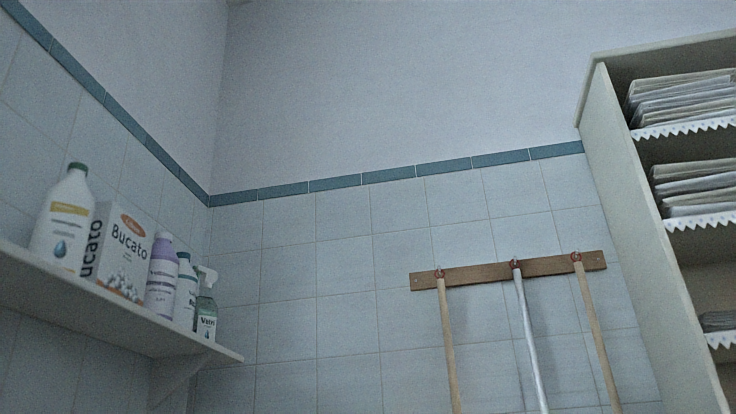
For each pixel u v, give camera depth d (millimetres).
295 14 2334
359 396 1512
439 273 1581
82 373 1182
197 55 2028
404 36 2143
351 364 1560
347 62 2136
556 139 1782
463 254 1653
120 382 1308
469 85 1961
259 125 2069
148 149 1582
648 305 1357
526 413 1408
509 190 1727
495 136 1834
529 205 1688
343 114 2013
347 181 1861
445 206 1744
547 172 1730
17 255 807
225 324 1699
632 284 1455
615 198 1496
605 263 1536
